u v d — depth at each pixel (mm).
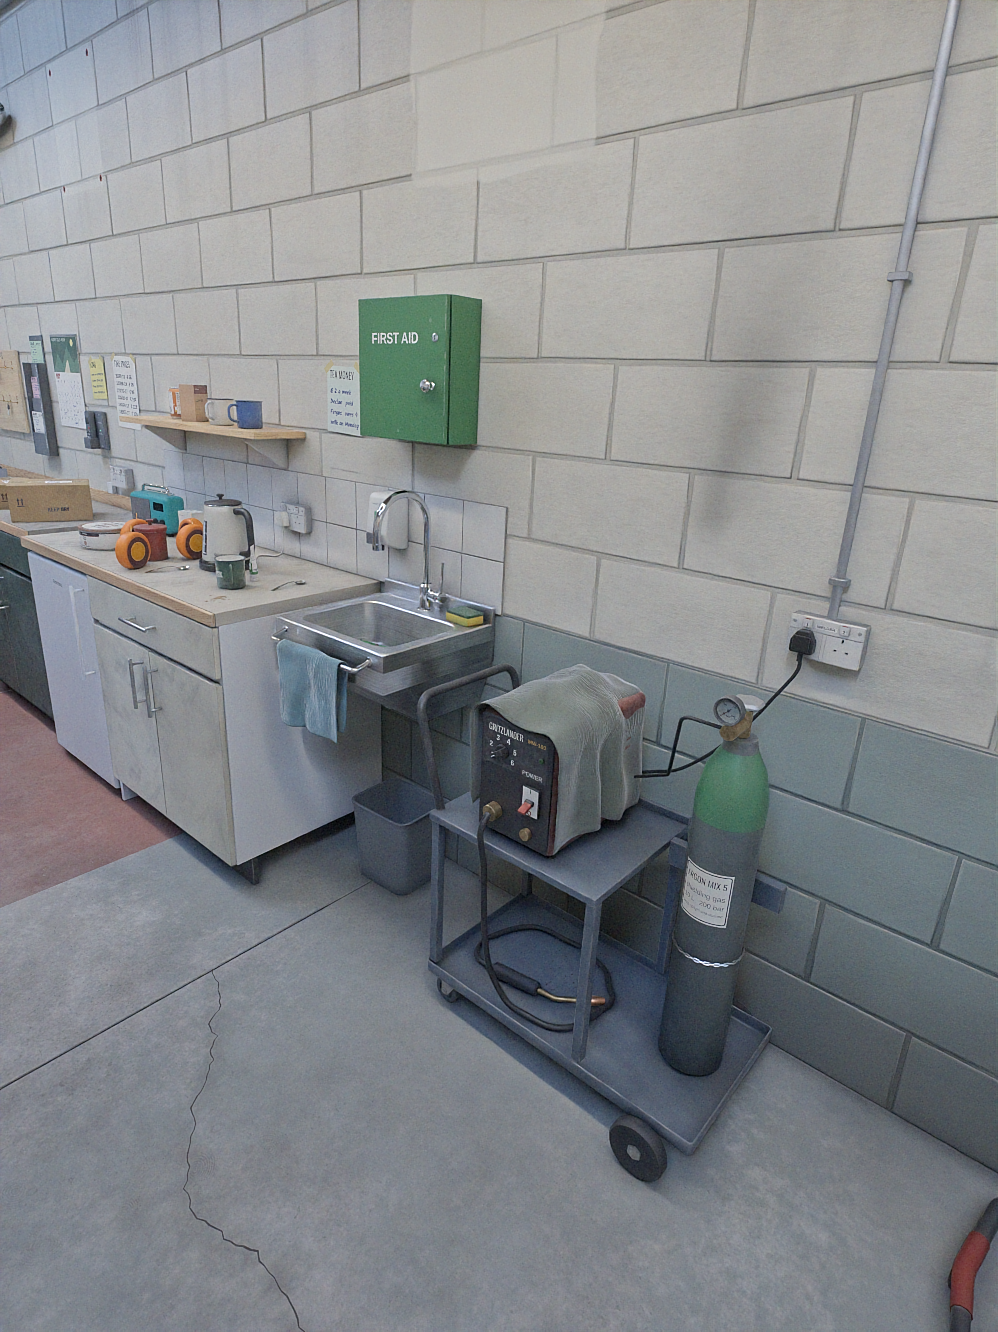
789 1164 1590
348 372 2349
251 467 2803
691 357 1631
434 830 1794
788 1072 1808
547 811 1564
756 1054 1701
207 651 2097
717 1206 1500
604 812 1683
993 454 1317
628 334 1715
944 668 1442
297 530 2647
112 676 2586
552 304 1826
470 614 2131
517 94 1759
